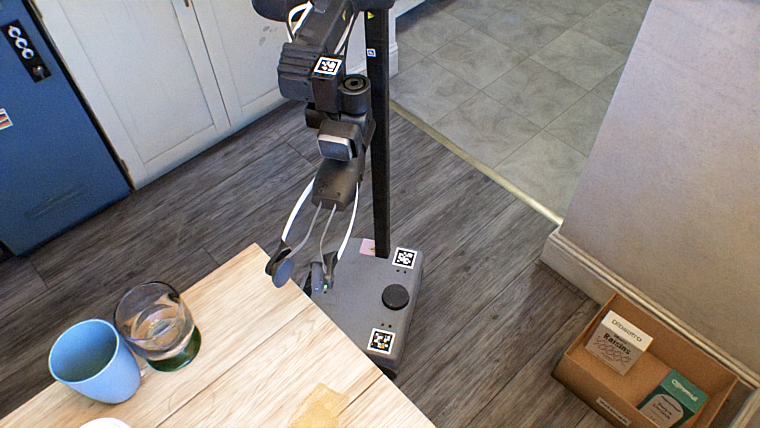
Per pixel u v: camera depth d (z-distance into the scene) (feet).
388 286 4.993
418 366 5.137
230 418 2.488
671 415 4.428
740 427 4.296
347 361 2.637
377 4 3.066
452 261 5.816
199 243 6.019
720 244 4.099
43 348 5.321
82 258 5.933
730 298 4.310
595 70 7.621
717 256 4.180
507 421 4.822
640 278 4.930
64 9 4.637
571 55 7.827
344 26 2.872
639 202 4.450
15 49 4.523
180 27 5.466
